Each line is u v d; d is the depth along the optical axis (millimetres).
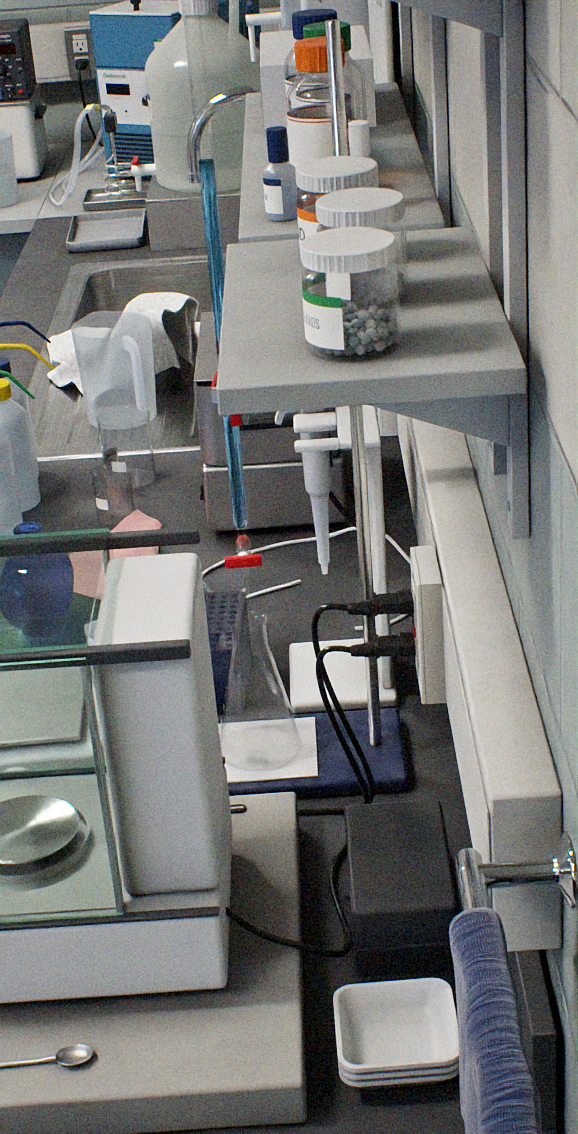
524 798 1097
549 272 990
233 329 1118
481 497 1507
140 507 2220
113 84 3691
